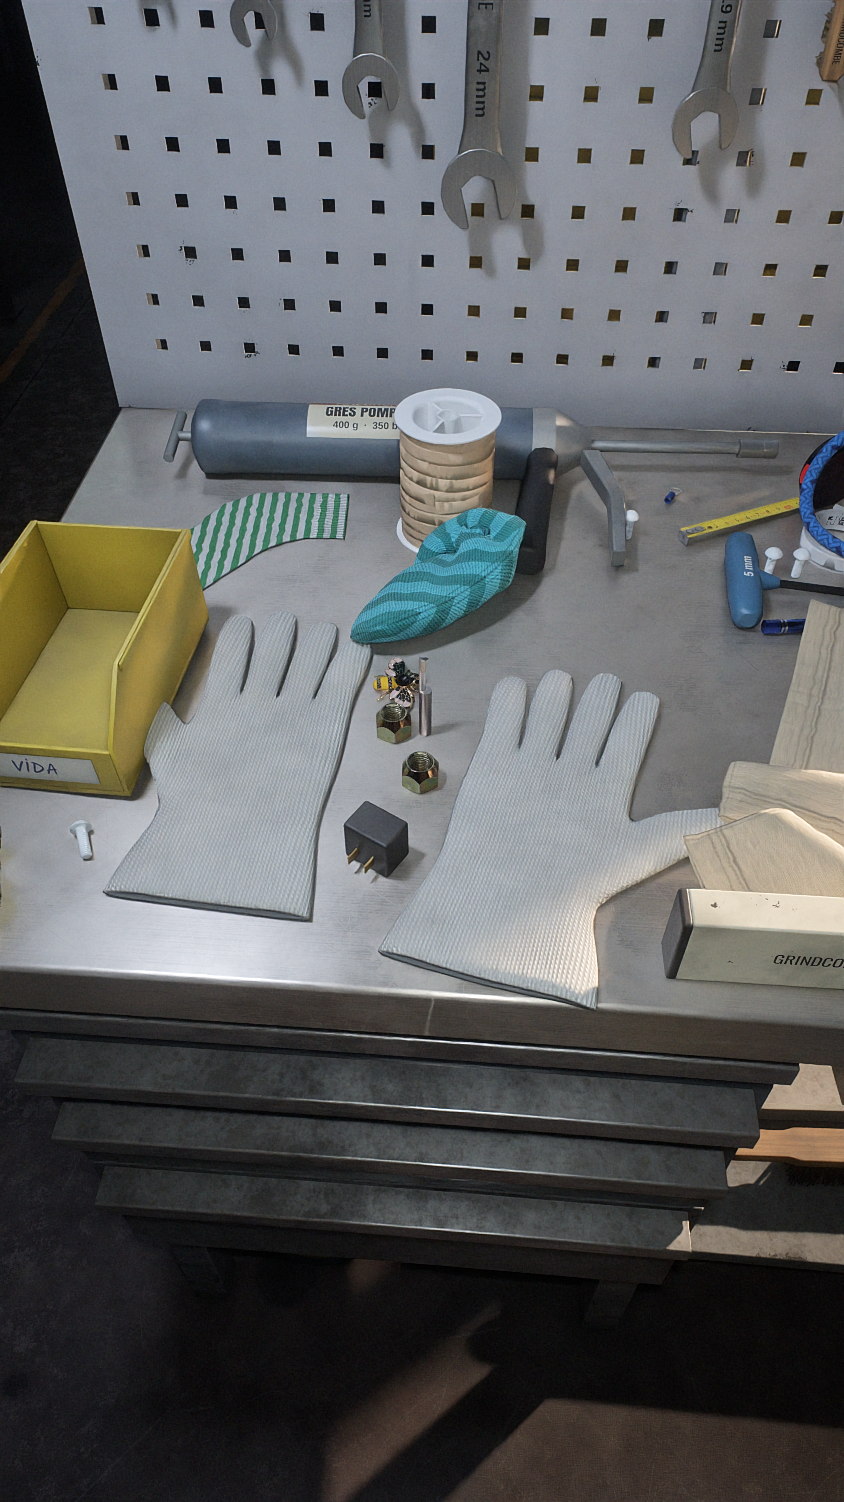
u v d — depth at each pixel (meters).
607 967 0.524
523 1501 1.073
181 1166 0.824
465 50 0.702
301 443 0.802
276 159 0.760
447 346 0.853
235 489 0.828
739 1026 0.511
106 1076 0.651
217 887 0.547
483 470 0.725
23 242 3.361
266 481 0.836
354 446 0.802
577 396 0.876
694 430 0.891
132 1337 1.175
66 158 0.771
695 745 0.632
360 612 0.691
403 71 0.713
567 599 0.731
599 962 0.526
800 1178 1.151
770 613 0.720
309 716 0.638
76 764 0.581
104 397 2.667
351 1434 1.112
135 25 0.707
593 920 0.544
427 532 0.753
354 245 0.799
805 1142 1.121
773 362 0.842
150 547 0.666
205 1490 1.079
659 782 0.611
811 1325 1.184
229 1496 1.076
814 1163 1.110
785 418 0.877
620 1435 1.111
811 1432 1.115
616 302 0.816
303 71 0.718
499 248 0.793
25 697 0.655
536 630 0.707
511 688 0.653
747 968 0.507
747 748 0.630
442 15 0.689
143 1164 0.826
